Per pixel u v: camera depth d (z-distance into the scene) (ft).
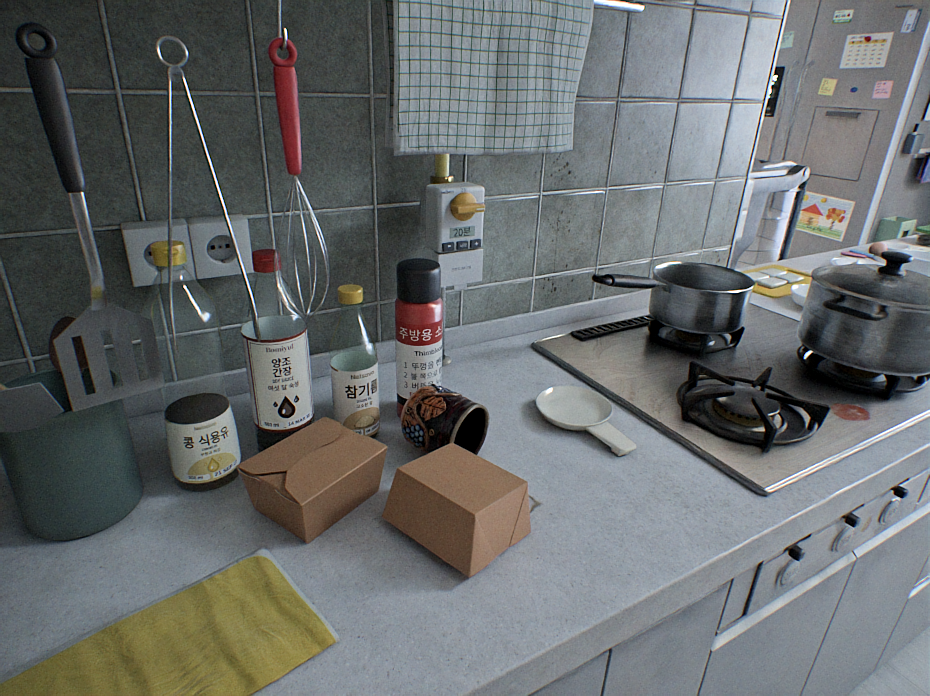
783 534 2.265
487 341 3.674
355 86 2.731
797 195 8.506
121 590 1.845
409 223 3.137
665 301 3.499
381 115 2.844
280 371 2.272
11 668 1.596
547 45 2.043
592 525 2.182
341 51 2.644
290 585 1.859
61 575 1.891
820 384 3.226
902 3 8.746
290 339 2.246
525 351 3.557
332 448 2.199
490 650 1.693
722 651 2.588
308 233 2.881
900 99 8.989
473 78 1.954
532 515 2.222
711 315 3.376
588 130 3.500
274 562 1.944
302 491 1.978
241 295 2.830
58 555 1.967
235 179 2.622
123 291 2.564
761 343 3.716
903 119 9.132
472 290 3.515
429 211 2.869
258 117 2.572
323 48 2.602
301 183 2.774
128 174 2.411
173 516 2.155
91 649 1.634
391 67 1.896
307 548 2.032
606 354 3.493
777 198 10.965
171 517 2.150
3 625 1.717
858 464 2.592
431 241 2.910
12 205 2.258
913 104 9.114
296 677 1.599
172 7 2.277
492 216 3.387
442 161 2.901
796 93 10.326
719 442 2.670
